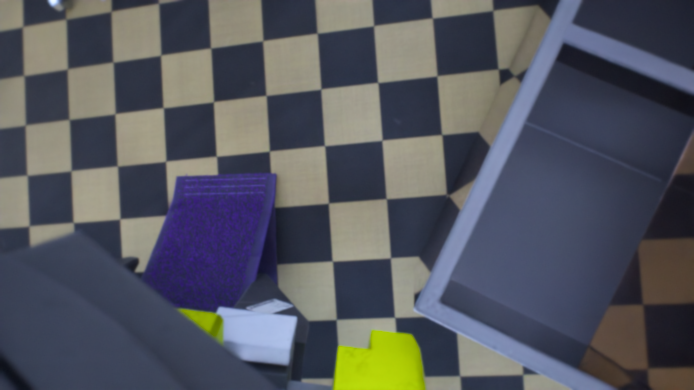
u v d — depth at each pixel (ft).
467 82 0.688
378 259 0.702
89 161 0.786
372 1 0.715
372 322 0.701
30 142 0.806
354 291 0.707
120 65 0.781
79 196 0.787
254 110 0.740
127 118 0.776
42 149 0.801
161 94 0.767
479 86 0.685
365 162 0.710
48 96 0.802
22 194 0.805
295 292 0.722
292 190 0.727
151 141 0.768
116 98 0.781
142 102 0.773
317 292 0.716
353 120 0.714
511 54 0.679
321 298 0.715
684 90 0.327
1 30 0.822
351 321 0.706
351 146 0.714
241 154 0.742
